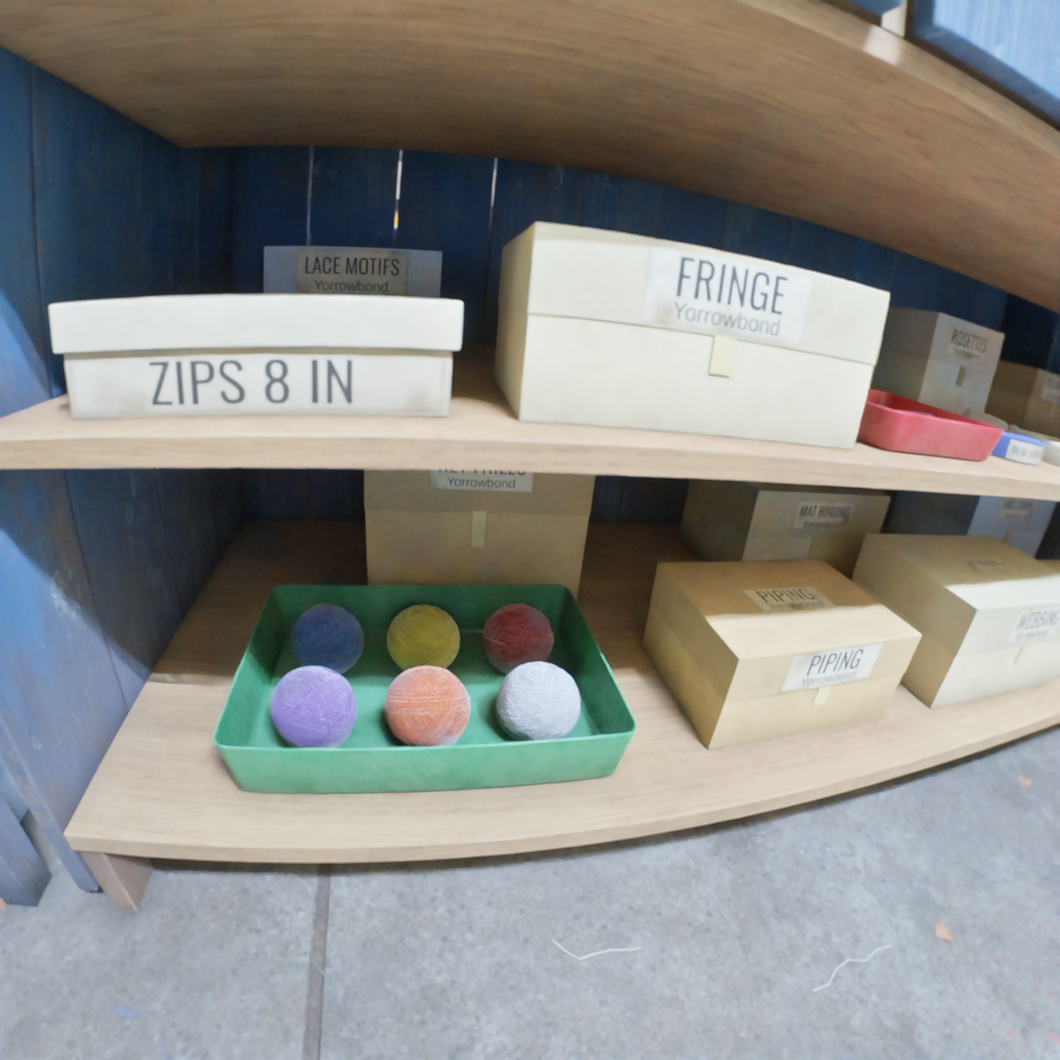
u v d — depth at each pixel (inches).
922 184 15.23
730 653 18.30
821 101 11.26
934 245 23.30
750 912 17.53
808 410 14.43
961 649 20.48
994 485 15.26
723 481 32.74
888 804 22.25
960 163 12.45
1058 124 9.76
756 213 32.45
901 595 24.17
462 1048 12.85
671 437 13.56
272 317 11.24
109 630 16.80
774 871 19.21
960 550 25.95
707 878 18.99
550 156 21.12
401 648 20.96
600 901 18.01
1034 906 16.32
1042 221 14.69
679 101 13.27
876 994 14.12
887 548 25.25
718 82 11.54
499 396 16.50
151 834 13.43
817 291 13.04
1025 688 23.28
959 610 20.65
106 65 10.48
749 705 18.92
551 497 26.16
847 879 18.64
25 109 9.82
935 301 37.39
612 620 27.62
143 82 11.96
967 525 33.77
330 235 28.81
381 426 11.95
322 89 13.93
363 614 24.27
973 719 21.10
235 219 27.29
